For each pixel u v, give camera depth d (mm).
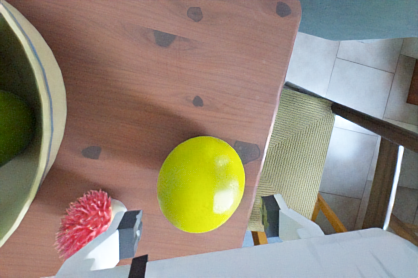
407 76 1089
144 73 208
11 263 200
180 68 212
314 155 553
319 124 551
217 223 160
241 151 223
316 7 482
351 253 97
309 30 760
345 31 640
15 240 200
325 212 848
